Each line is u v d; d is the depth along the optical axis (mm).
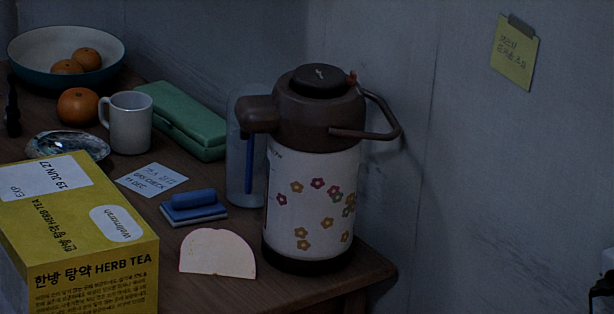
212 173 2821
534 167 2304
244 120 2428
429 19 2421
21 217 2317
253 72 2867
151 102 2844
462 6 2351
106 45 3175
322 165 2449
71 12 3409
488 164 2388
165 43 3106
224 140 2854
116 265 2276
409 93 2505
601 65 2144
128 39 3227
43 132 2840
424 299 2602
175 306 2446
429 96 2466
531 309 2385
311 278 2539
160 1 3083
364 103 2467
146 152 2875
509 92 2310
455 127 2431
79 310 2280
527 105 2285
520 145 2318
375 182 2638
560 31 2193
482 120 2375
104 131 2936
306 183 2464
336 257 2546
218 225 2666
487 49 2328
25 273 2216
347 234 2544
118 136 2843
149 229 2309
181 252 2539
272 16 2774
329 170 2456
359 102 2446
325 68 2476
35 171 2439
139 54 3203
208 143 2833
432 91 2457
